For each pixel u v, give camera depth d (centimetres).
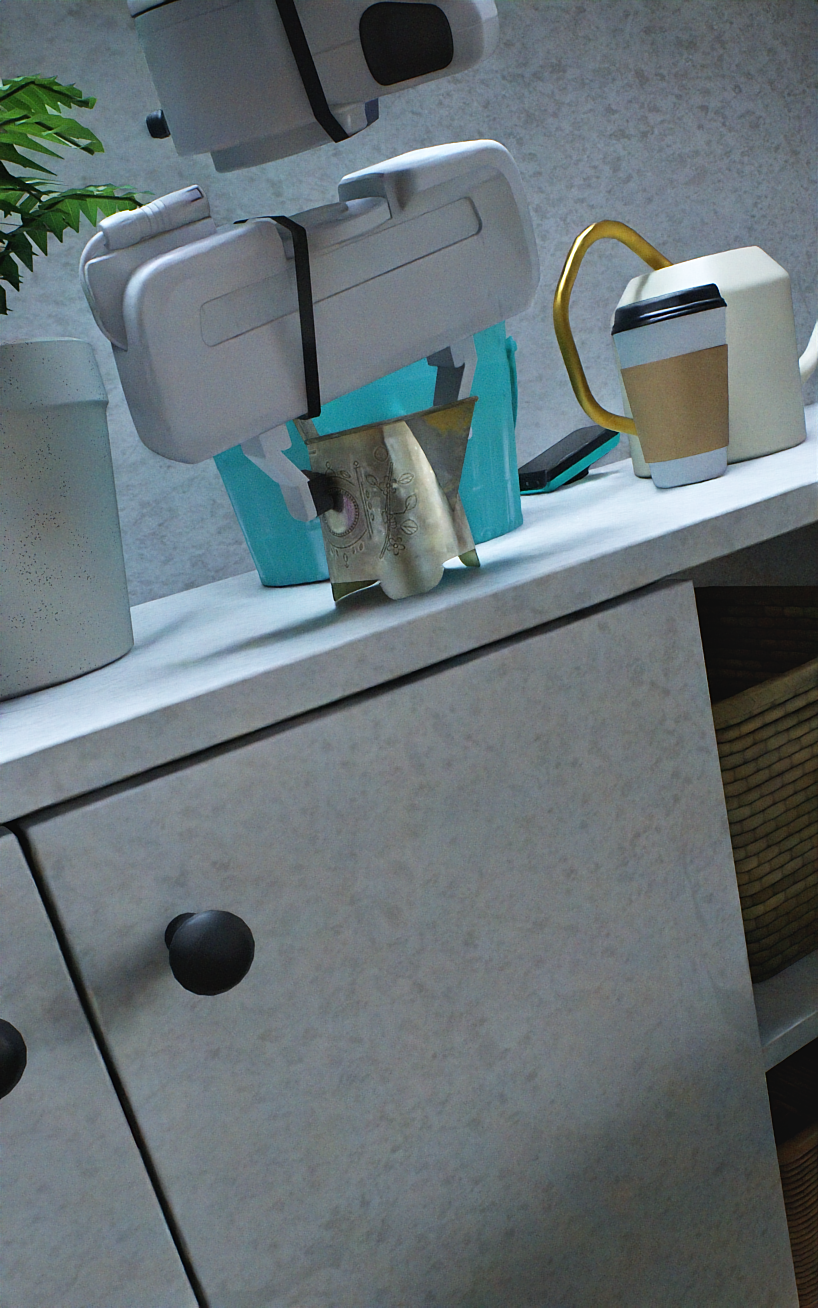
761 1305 67.0
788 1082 107.1
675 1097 59.5
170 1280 45.2
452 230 48.2
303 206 79.0
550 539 58.4
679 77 94.2
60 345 47.4
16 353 45.3
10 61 67.8
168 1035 43.2
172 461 77.3
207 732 41.8
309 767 44.4
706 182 97.7
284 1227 47.7
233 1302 47.0
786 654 89.1
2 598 47.7
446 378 52.7
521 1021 52.7
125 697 43.6
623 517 59.9
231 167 42.9
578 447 83.1
